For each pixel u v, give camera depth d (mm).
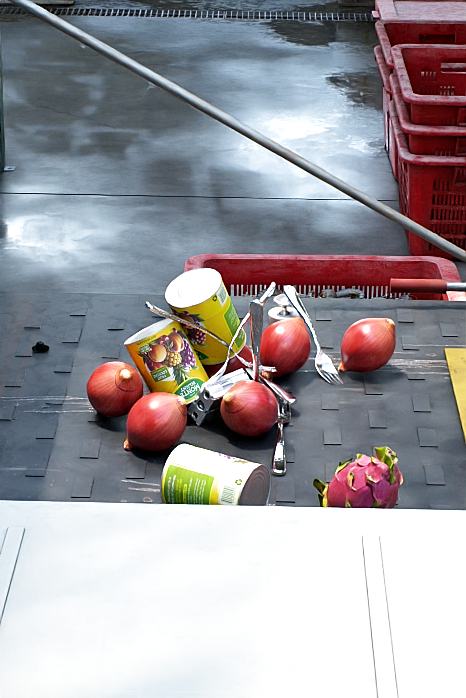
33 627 1050
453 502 2004
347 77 6649
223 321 2190
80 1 7817
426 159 4633
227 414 2117
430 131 4597
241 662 1019
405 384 2302
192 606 1074
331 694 990
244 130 2459
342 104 6294
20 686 993
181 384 2166
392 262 3930
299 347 2282
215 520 1174
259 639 1041
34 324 2469
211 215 5148
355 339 2295
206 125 6020
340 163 5639
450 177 4694
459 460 2102
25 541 1145
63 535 1153
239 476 1901
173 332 2165
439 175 4691
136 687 994
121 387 2144
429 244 4934
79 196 5292
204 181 5445
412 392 2279
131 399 2155
